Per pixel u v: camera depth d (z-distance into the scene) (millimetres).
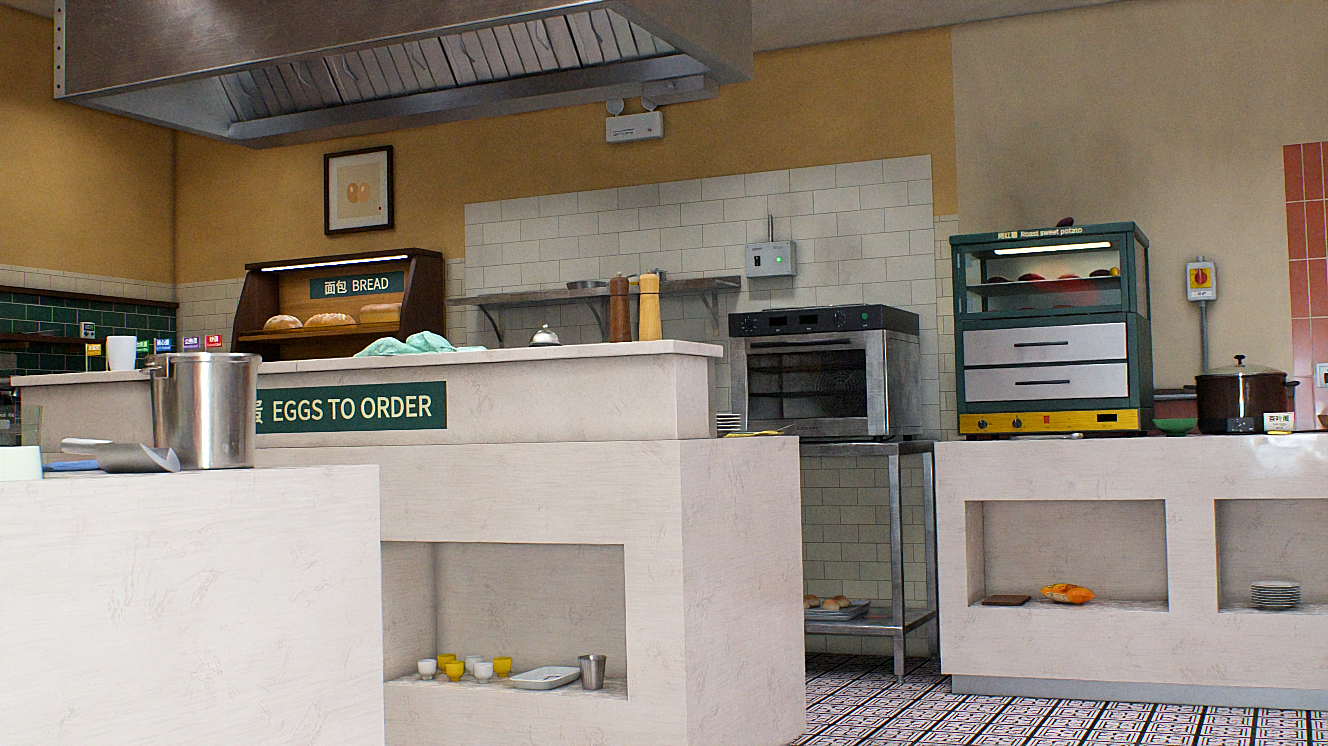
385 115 4449
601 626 3491
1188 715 4196
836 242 5620
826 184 5645
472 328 6339
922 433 5400
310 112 4579
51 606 1534
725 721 3309
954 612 4647
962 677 4659
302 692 1919
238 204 6953
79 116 6577
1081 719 4194
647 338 3265
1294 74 4914
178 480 1722
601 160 6088
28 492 1513
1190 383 5036
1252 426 4483
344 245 6664
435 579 3702
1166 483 4374
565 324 6136
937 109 5463
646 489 3162
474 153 6367
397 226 6536
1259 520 4529
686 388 3226
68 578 1558
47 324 6348
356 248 6633
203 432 1973
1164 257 5087
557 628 3544
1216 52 5029
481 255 6331
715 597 3283
